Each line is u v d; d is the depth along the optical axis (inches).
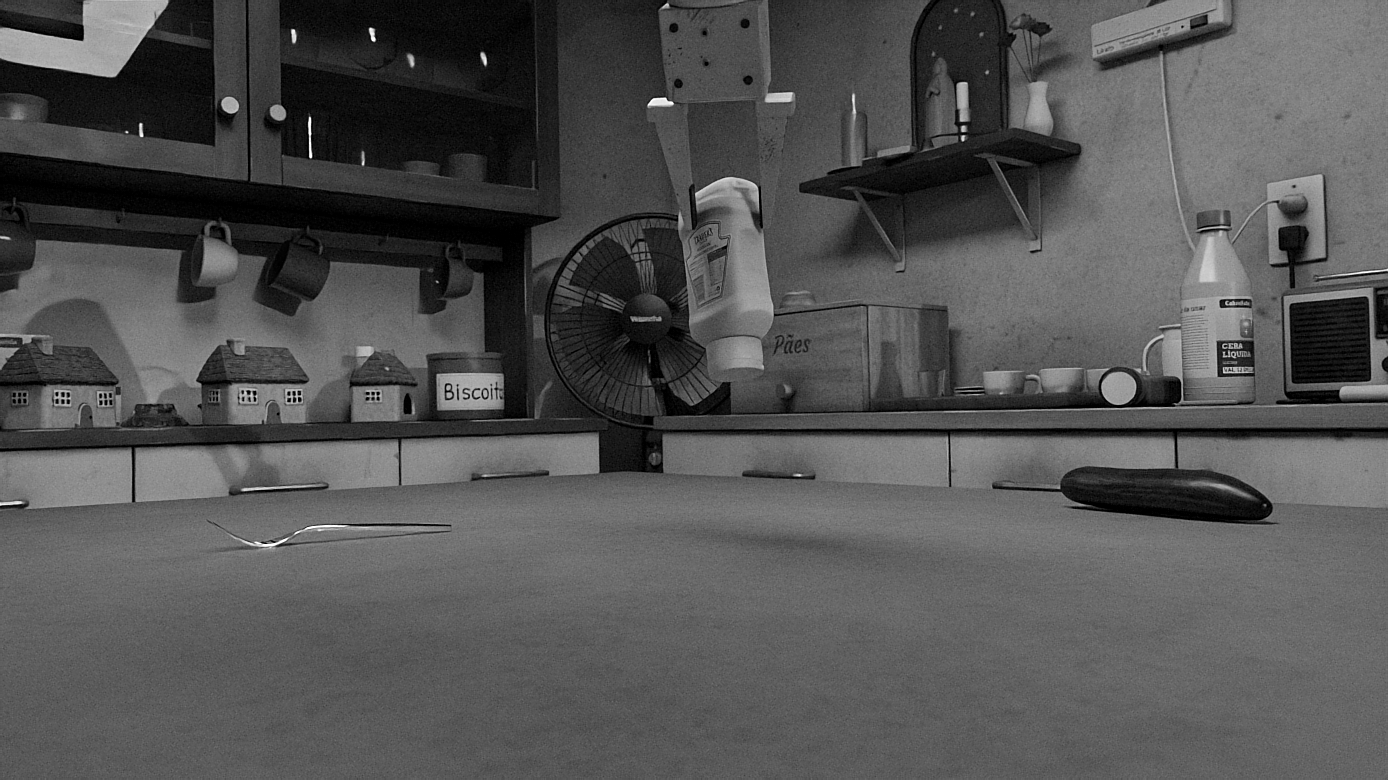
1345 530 30.27
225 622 19.66
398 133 86.39
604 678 14.85
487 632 18.21
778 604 20.30
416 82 76.23
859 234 85.35
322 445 65.38
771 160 30.14
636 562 26.49
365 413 74.35
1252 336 51.22
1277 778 10.42
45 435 56.05
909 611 19.34
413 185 74.63
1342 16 58.10
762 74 28.42
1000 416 53.98
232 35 67.37
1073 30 70.61
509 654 16.49
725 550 28.46
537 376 94.63
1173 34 64.02
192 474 60.73
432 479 69.80
